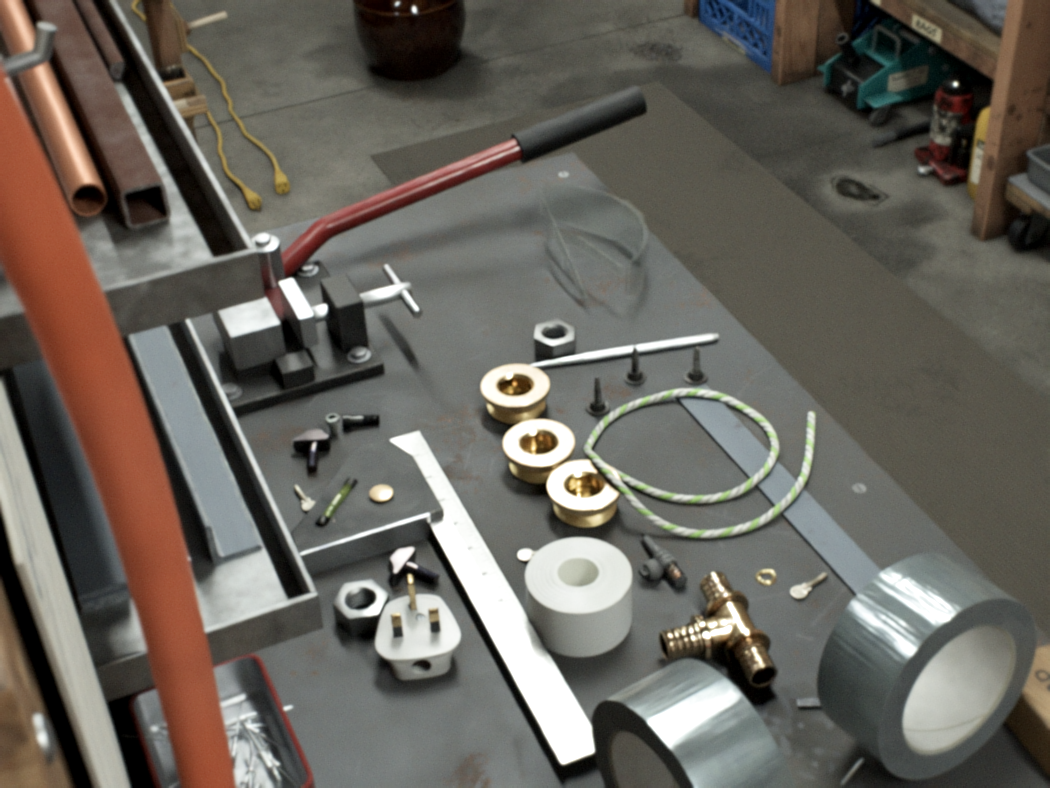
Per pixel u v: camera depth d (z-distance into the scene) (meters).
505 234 1.283
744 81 3.348
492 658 0.910
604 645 0.905
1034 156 2.653
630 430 1.072
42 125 0.697
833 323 2.617
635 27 3.590
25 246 0.165
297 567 0.726
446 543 0.974
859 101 3.145
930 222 2.864
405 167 3.104
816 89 3.305
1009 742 0.845
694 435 1.065
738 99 3.283
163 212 0.650
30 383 0.850
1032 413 2.404
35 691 0.261
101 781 0.304
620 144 3.144
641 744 0.793
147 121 0.721
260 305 1.123
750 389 1.103
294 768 0.845
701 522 0.995
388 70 3.398
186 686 0.227
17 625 0.267
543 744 0.857
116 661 0.679
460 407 1.101
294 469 1.054
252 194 3.006
